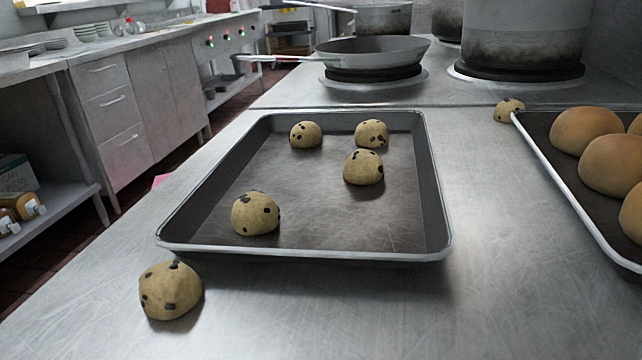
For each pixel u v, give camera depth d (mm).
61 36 2427
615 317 231
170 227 330
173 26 2778
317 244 322
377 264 283
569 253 288
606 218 320
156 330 253
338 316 253
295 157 487
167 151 2553
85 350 241
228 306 269
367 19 1151
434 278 277
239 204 338
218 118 3709
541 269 275
